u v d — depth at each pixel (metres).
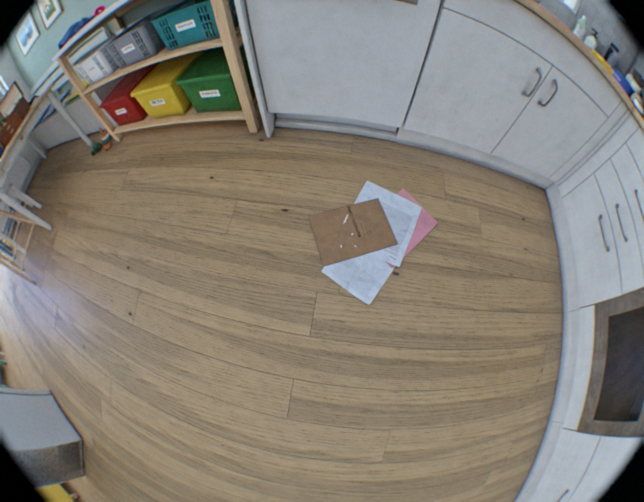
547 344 0.710
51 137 1.129
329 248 0.875
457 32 0.431
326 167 1.003
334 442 0.637
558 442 0.381
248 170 1.003
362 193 0.958
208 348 0.750
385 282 0.835
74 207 0.978
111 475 0.426
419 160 1.026
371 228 0.899
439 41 0.487
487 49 0.440
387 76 0.684
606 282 0.460
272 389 0.707
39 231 0.928
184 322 0.779
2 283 0.730
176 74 0.816
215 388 0.699
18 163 0.855
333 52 0.628
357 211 0.924
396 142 1.062
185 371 0.714
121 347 0.724
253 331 0.776
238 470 0.578
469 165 1.029
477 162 1.027
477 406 0.654
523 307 0.782
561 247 0.849
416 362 0.735
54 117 0.892
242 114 0.990
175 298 0.809
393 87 0.724
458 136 0.848
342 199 0.949
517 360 0.703
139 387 0.671
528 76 0.447
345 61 0.657
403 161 1.021
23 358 0.550
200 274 0.844
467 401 0.666
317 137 1.066
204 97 0.909
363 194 0.956
